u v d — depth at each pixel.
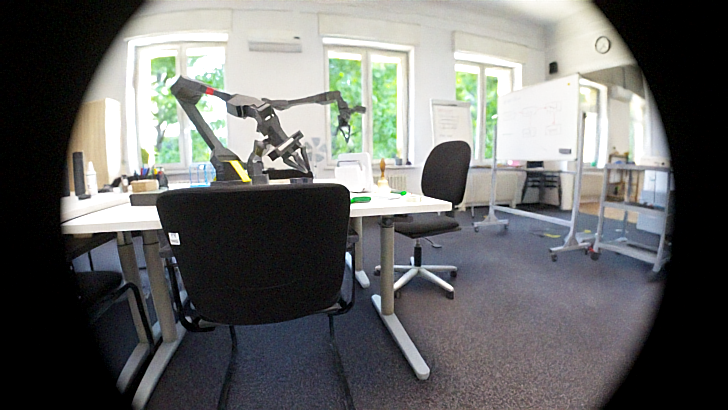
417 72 4.336
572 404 0.817
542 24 4.538
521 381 0.973
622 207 1.912
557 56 4.637
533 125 2.593
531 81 4.938
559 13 4.033
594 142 5.980
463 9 4.233
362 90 4.385
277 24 3.680
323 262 0.757
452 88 4.540
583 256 2.328
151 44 3.445
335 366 1.109
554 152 2.382
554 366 1.031
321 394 0.956
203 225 0.601
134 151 3.588
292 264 0.710
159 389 0.903
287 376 1.044
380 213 0.812
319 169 4.197
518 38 4.716
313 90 3.978
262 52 3.700
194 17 3.279
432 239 3.025
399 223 1.676
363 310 1.561
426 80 4.398
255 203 0.602
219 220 0.599
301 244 0.696
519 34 4.703
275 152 0.724
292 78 3.872
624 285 1.685
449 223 1.673
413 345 1.181
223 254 0.648
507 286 1.819
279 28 3.697
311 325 1.413
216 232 0.614
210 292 0.687
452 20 4.323
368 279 1.987
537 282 1.855
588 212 4.525
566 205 4.875
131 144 3.503
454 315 1.488
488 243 2.839
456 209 4.947
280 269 0.702
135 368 0.942
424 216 1.828
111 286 0.851
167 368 1.028
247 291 0.693
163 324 1.115
